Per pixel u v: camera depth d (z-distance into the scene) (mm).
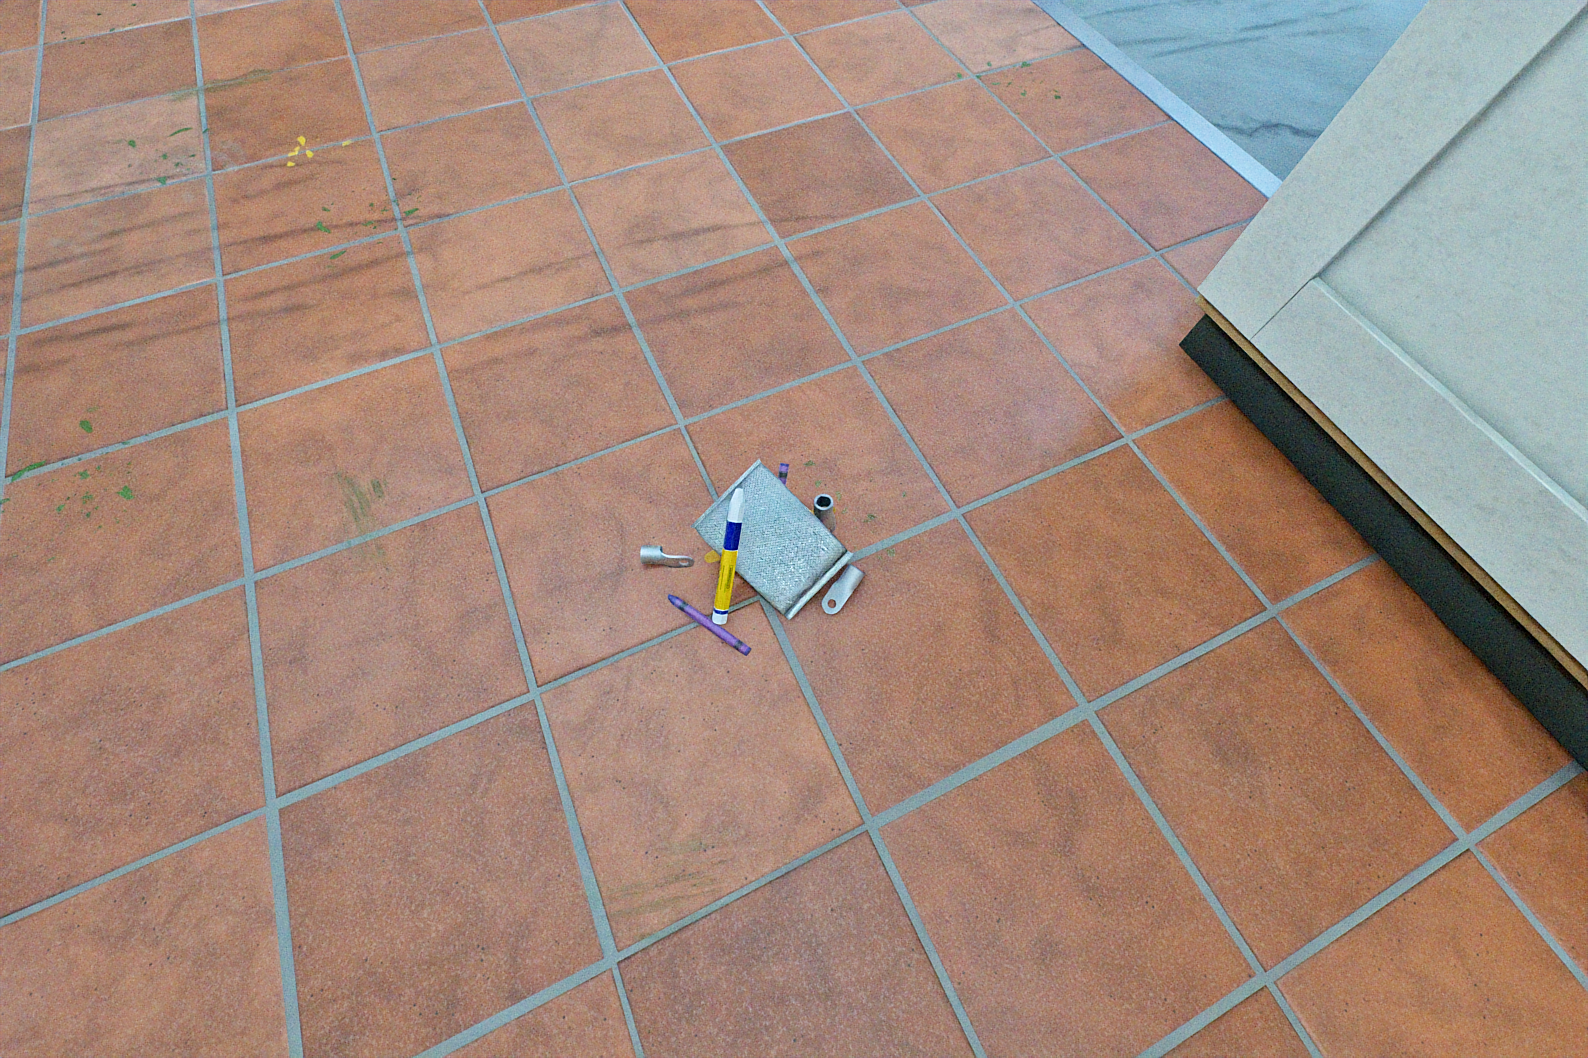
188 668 509
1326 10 995
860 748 491
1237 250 525
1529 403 401
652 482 593
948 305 701
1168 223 766
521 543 562
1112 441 623
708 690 508
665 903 442
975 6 984
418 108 845
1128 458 613
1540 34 335
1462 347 421
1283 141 842
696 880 448
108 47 897
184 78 867
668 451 608
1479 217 389
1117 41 945
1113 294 712
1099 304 705
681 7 970
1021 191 789
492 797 471
